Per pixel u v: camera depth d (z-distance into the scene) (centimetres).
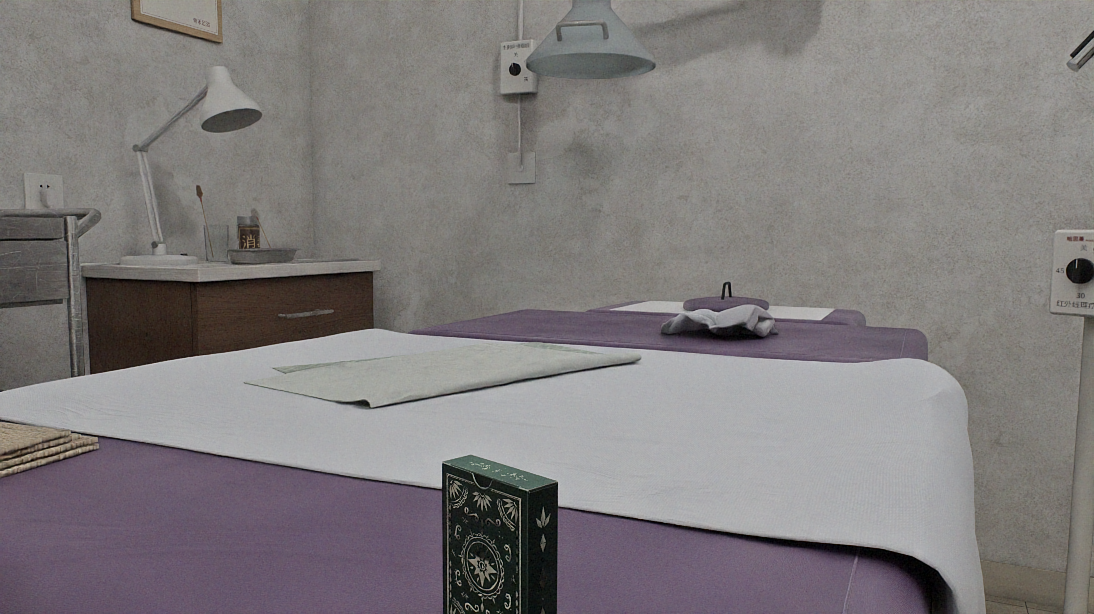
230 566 34.0
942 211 183.3
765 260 200.8
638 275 215.1
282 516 40.0
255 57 234.6
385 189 247.1
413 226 243.9
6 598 30.9
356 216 252.5
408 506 41.6
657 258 212.5
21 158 175.6
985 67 177.3
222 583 32.4
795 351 97.4
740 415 61.7
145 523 38.9
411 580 32.8
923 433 53.7
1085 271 119.2
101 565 34.0
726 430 56.9
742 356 95.9
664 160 209.5
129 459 49.8
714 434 55.8
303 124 253.8
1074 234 121.0
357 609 30.2
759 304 146.4
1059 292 123.0
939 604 37.4
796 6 192.7
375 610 30.1
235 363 82.8
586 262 221.1
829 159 192.5
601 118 215.8
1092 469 125.4
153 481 45.4
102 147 192.6
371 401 63.1
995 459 183.0
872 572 33.8
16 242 133.1
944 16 179.8
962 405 75.5
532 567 25.5
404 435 55.0
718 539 37.4
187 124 214.3
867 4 186.2
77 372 143.7
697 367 83.5
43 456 48.5
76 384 68.3
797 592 31.9
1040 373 177.9
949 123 181.2
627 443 53.3
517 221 229.0
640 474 46.4
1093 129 170.0
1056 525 179.1
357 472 46.9
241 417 60.0
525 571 25.4
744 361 87.1
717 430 56.9
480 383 70.7
